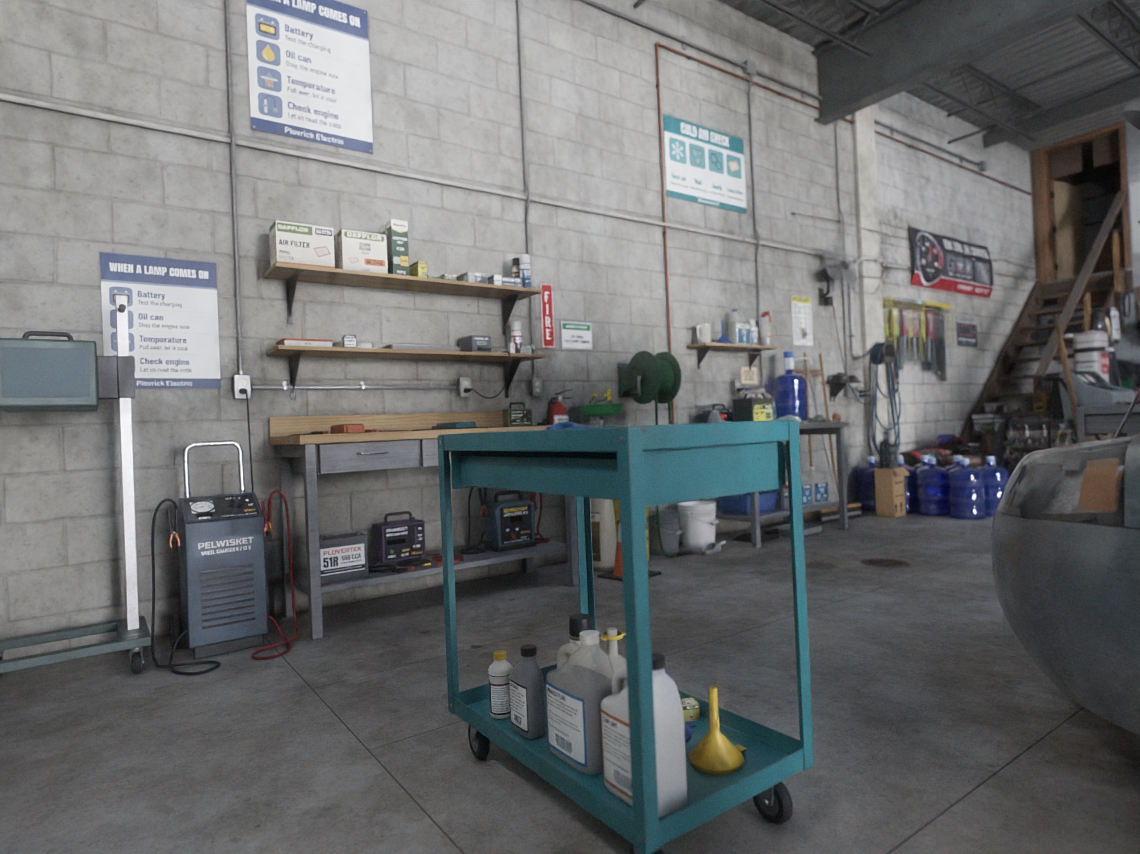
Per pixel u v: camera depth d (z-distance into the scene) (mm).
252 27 3409
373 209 3751
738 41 5619
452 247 4027
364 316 3702
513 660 2590
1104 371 6993
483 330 4129
